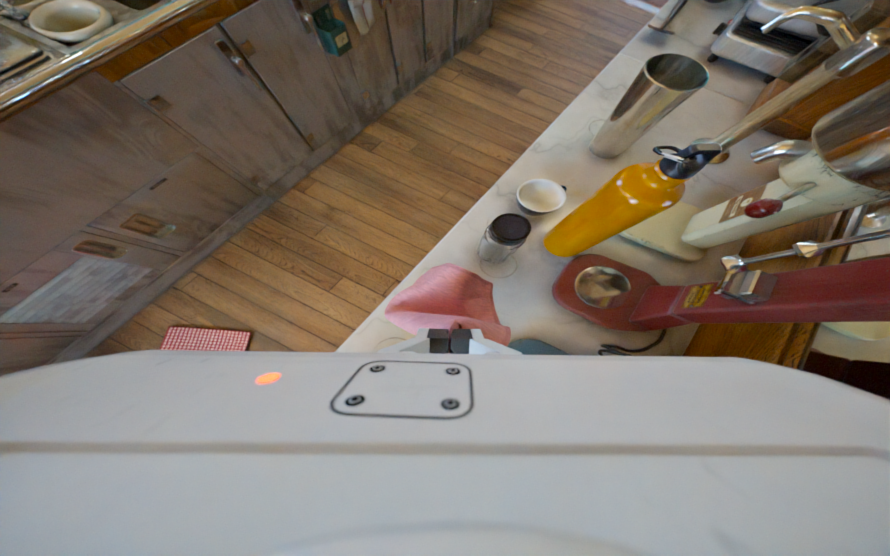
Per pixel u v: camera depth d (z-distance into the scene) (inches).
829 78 15.11
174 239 46.34
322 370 2.49
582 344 17.37
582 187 20.74
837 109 10.33
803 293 9.21
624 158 21.72
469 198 60.85
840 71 14.61
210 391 2.10
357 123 61.95
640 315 16.15
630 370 2.62
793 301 9.31
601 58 75.59
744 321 11.56
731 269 9.71
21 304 36.13
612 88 23.82
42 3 28.42
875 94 9.21
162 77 32.06
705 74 15.28
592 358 2.93
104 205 35.84
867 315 8.08
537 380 2.38
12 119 26.00
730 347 15.06
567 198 20.38
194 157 40.36
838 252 14.16
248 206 53.59
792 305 9.30
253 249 54.96
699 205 20.82
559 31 77.83
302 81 45.37
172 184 40.47
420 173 62.04
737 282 10.67
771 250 17.42
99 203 35.30
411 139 64.58
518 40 75.94
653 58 15.46
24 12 28.20
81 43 27.17
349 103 56.05
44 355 42.49
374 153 62.94
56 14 28.74
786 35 22.72
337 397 2.05
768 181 21.80
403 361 2.71
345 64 49.44
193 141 38.89
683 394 2.20
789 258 15.94
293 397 2.04
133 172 35.91
